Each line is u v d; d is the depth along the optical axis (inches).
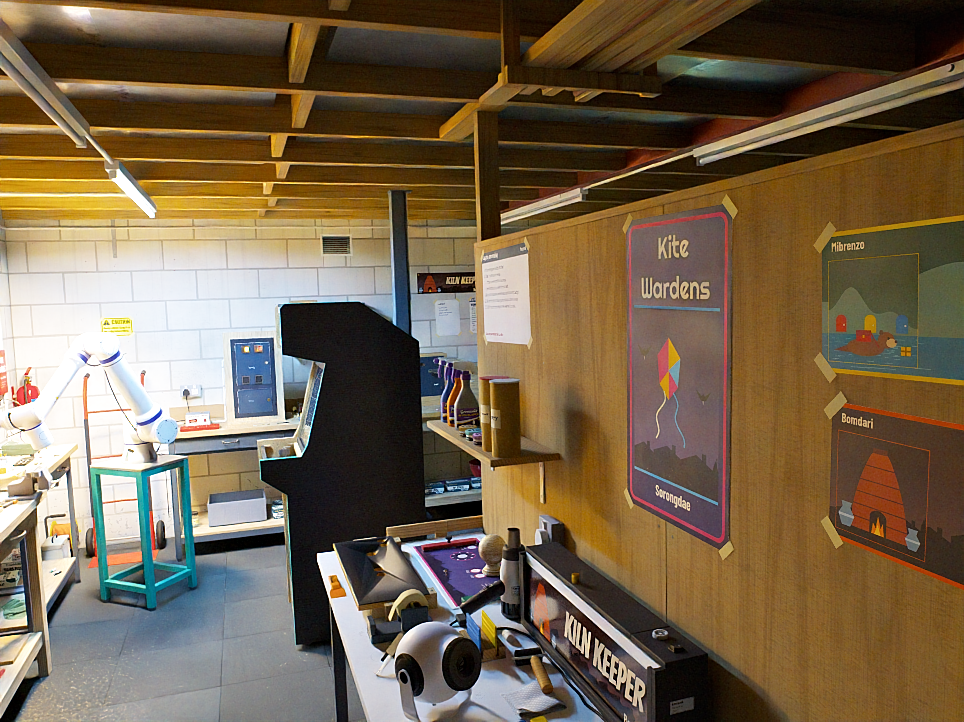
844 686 41.51
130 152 122.80
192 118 104.31
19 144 117.51
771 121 108.54
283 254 222.64
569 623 64.68
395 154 136.99
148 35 76.97
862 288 38.85
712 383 51.90
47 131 116.48
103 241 206.73
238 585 179.40
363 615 78.40
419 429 149.67
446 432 91.87
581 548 74.19
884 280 37.47
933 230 34.61
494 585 76.45
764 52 79.59
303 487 143.07
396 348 146.97
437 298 238.87
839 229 40.16
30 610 141.79
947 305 34.14
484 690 62.65
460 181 165.17
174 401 215.74
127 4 60.00
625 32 61.14
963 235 33.16
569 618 64.65
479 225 100.82
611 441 66.86
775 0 77.81
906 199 35.97
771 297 45.67
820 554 42.83
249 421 205.85
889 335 37.37
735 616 50.82
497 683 63.73
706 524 53.48
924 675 36.37
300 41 72.50
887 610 38.39
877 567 38.90
